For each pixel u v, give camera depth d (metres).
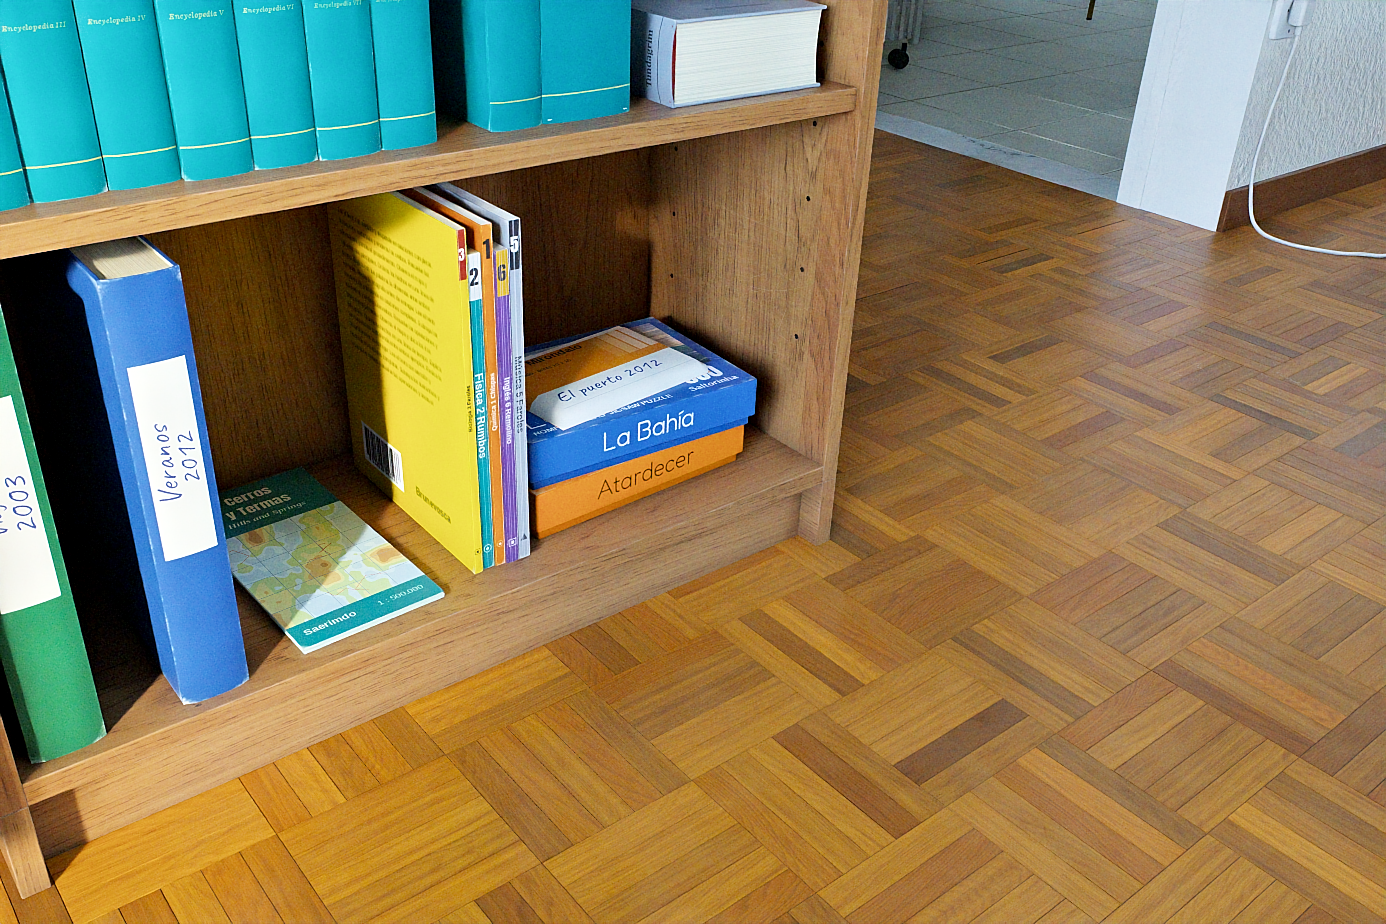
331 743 0.929
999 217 2.102
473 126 0.837
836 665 1.033
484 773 0.908
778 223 1.103
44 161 0.659
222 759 0.879
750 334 1.177
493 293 0.880
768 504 1.117
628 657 1.032
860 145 1.005
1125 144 2.560
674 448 1.081
